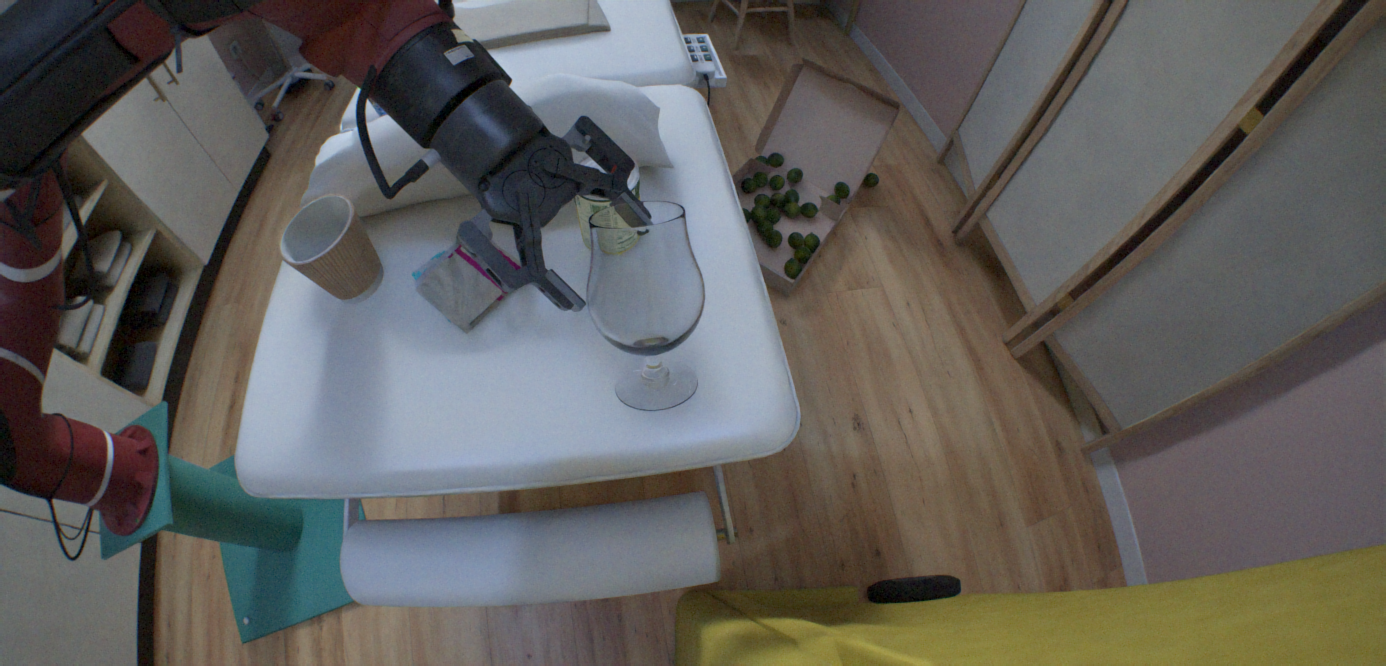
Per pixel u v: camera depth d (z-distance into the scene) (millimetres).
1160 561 760
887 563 932
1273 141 383
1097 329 911
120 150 729
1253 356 529
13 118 86
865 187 1509
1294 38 279
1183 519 711
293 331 487
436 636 814
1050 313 1202
